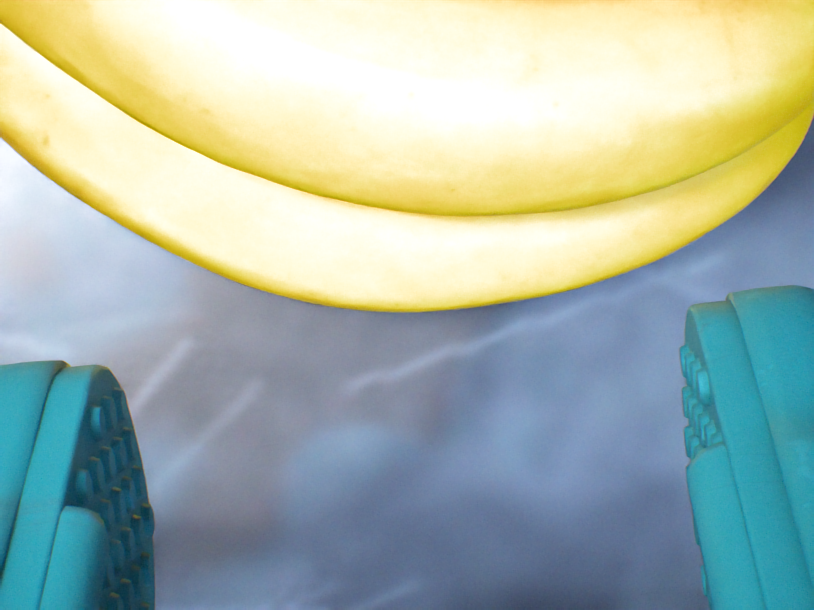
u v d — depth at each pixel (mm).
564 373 354
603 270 325
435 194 288
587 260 322
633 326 354
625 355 355
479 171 284
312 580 351
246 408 348
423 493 352
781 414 144
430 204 290
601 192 296
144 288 344
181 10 272
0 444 152
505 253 317
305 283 317
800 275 357
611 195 298
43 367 161
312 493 350
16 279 341
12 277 341
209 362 346
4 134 314
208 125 282
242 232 313
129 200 313
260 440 348
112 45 278
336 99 274
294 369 348
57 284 342
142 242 343
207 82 276
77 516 145
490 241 315
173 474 347
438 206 291
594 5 286
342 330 348
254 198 310
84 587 139
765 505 136
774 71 293
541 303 352
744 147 306
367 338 349
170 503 347
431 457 352
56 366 162
